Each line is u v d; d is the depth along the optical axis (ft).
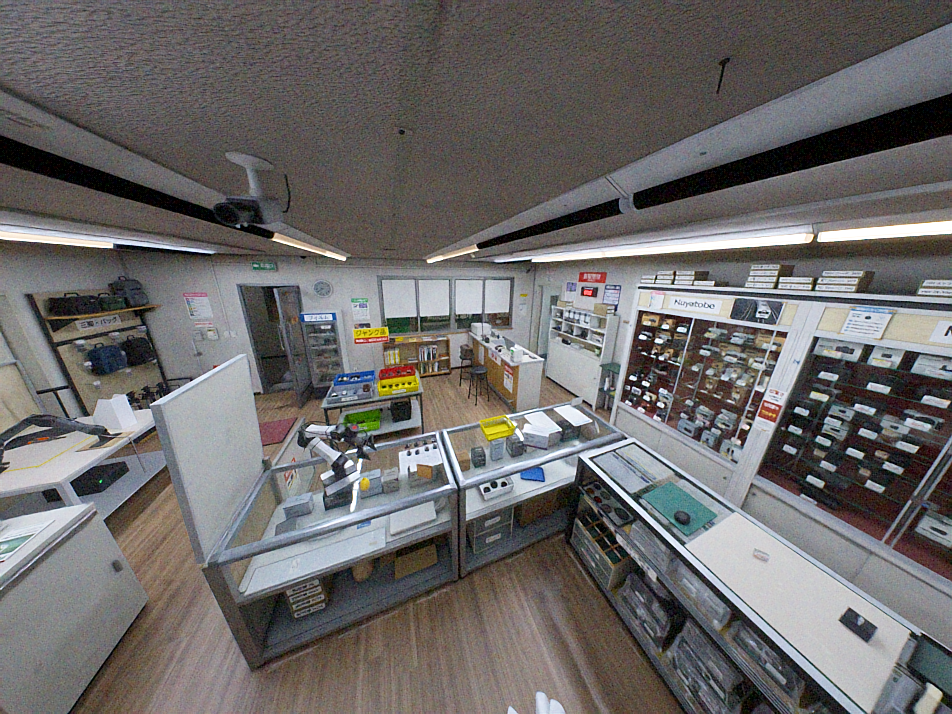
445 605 5.127
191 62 0.960
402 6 0.759
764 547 3.693
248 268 12.193
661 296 8.586
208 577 3.474
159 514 6.860
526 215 3.307
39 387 7.790
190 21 0.797
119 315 10.184
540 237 5.547
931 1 0.688
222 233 5.449
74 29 0.810
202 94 1.140
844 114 1.051
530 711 3.838
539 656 4.430
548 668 4.288
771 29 0.801
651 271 10.235
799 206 2.704
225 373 3.893
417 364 16.866
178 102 1.193
